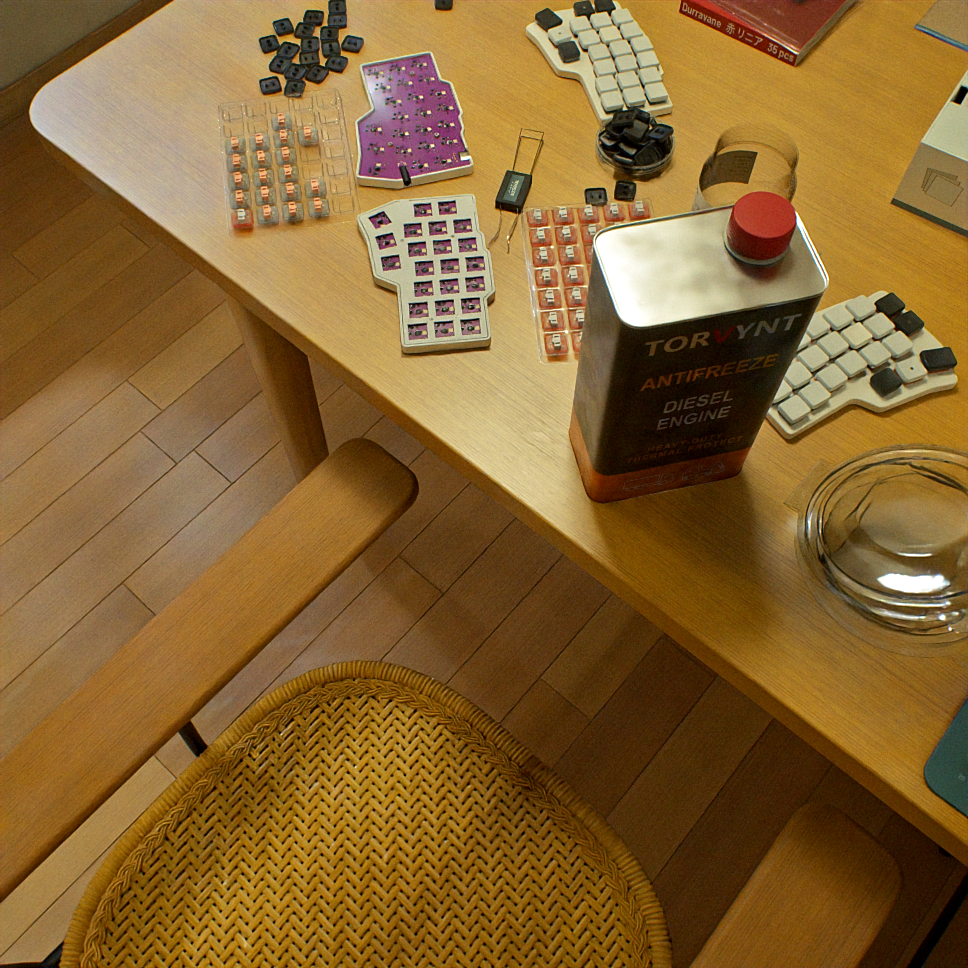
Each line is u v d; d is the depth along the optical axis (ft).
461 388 2.236
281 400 3.904
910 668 1.916
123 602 4.521
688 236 1.628
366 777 2.791
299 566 2.400
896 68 2.711
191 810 2.744
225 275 2.404
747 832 4.012
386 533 4.667
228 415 4.989
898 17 2.810
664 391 1.727
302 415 4.070
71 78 2.738
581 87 2.693
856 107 2.642
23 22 5.712
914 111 2.632
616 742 4.190
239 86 2.713
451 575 4.561
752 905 2.029
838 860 2.068
